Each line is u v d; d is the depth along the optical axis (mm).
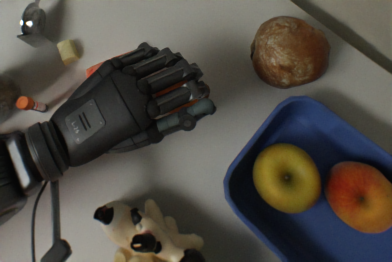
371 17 549
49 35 645
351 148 521
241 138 556
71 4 657
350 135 504
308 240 509
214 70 591
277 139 548
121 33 629
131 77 452
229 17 614
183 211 537
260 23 605
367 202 462
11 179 434
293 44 525
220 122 566
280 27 542
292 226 516
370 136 538
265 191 479
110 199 554
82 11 651
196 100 541
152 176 556
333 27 647
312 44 527
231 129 561
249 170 539
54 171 438
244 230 522
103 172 566
